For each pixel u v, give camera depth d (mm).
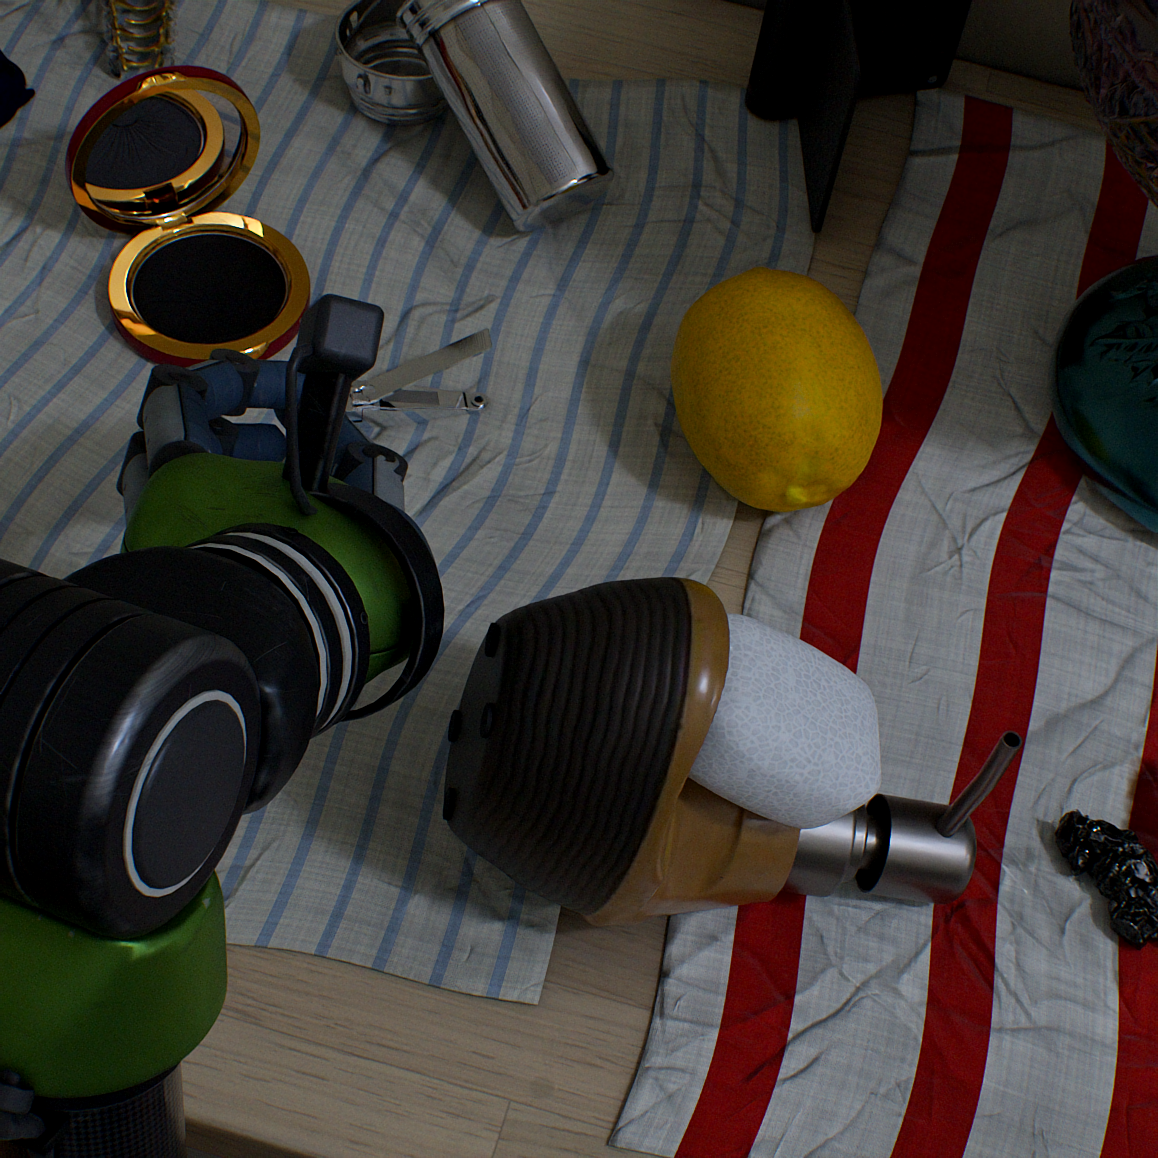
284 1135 670
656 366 858
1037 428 856
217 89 834
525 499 816
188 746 494
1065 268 908
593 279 882
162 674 484
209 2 960
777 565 807
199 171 867
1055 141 951
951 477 838
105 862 481
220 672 504
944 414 856
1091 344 839
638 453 832
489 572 796
